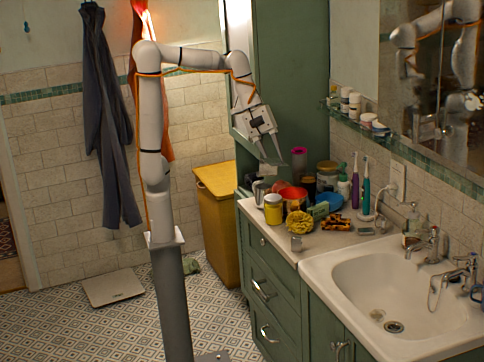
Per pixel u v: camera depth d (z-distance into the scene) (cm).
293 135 272.2
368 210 244.3
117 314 343.6
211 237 363.1
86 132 335.2
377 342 180.2
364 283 224.9
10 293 369.1
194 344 316.4
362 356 193.8
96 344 321.6
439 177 210.9
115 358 310.9
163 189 237.8
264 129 224.7
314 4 253.2
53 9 317.1
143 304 350.3
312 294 218.8
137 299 355.0
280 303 254.1
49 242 361.7
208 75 358.4
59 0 316.5
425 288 212.1
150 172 230.1
